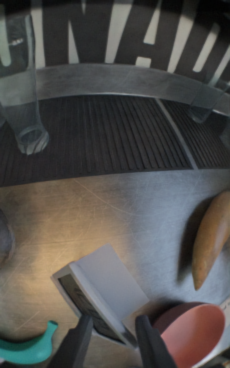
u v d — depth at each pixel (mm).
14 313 142
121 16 148
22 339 124
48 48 199
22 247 185
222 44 172
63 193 225
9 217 198
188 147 299
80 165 242
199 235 196
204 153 301
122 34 196
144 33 192
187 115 351
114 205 228
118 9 129
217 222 183
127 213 225
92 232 208
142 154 267
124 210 227
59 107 298
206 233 186
